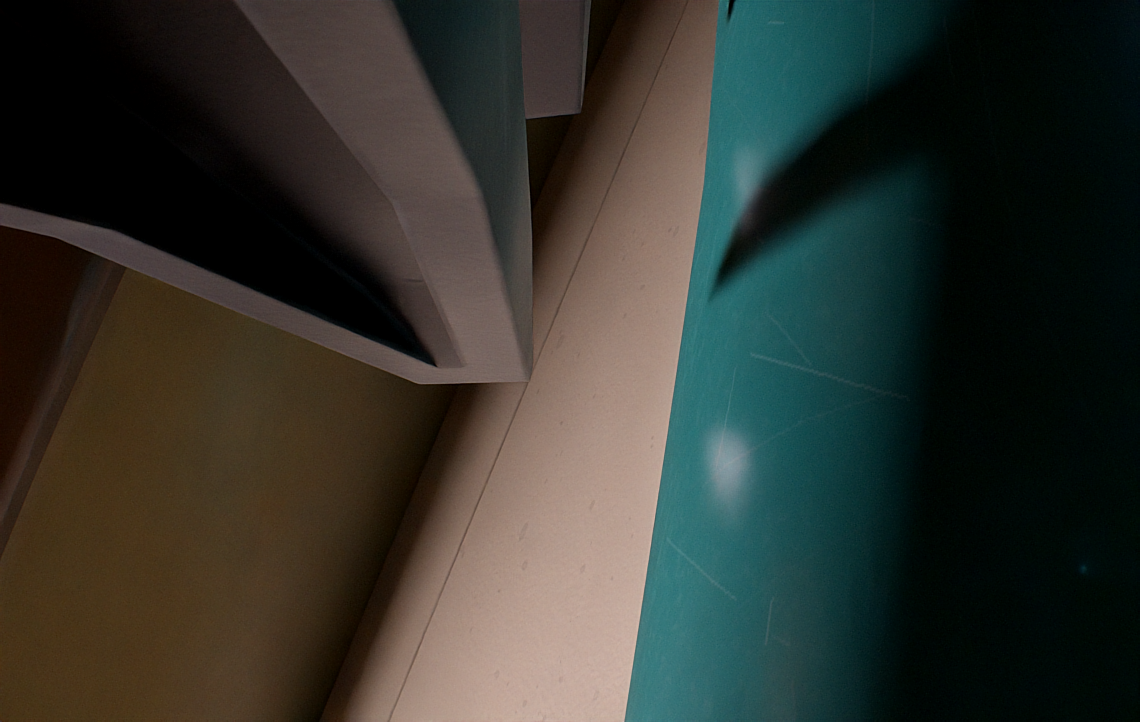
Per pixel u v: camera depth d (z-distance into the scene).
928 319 0.079
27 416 0.326
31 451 0.328
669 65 0.336
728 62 0.108
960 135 0.082
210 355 0.348
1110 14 0.082
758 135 0.097
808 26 0.096
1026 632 0.070
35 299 0.328
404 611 0.331
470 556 0.306
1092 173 0.078
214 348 0.349
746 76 0.102
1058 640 0.069
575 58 0.110
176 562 0.343
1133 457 0.072
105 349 0.336
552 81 0.113
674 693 0.084
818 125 0.091
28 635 0.324
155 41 0.068
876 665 0.073
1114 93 0.080
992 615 0.071
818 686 0.074
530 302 0.095
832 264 0.085
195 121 0.075
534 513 0.284
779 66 0.097
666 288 0.275
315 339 0.094
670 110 0.320
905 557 0.074
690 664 0.083
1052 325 0.075
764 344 0.088
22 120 0.067
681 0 0.351
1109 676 0.068
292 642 0.356
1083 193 0.078
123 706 0.335
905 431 0.077
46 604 0.327
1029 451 0.073
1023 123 0.081
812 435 0.081
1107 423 0.073
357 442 0.366
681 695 0.083
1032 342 0.075
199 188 0.079
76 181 0.070
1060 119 0.080
